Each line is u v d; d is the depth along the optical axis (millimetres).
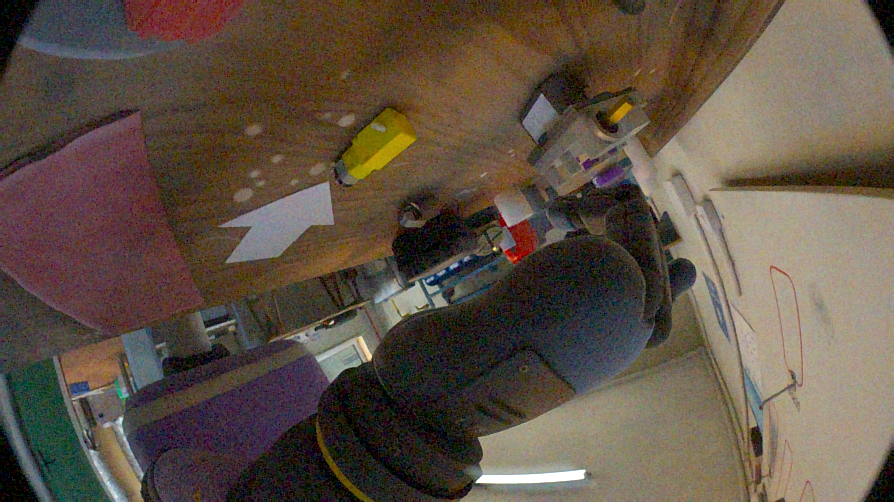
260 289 362
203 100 86
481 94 205
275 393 393
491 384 73
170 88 68
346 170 187
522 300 71
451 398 75
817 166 106
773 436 262
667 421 1422
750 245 293
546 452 1904
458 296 3072
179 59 61
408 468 66
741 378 618
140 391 209
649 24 175
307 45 96
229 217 176
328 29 94
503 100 228
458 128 242
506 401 76
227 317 2182
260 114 116
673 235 1225
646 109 468
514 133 312
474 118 237
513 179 522
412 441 71
